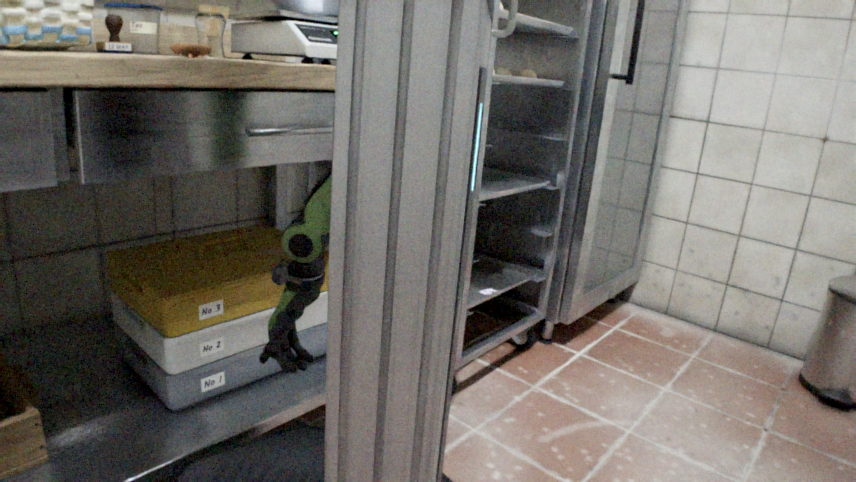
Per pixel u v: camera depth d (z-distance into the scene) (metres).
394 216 0.452
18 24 0.658
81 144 0.668
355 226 0.453
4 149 0.603
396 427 0.503
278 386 1.135
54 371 1.094
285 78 0.838
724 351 1.928
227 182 1.572
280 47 1.073
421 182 0.435
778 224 1.882
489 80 1.231
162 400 1.025
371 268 0.462
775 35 1.784
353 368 0.492
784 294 1.904
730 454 1.356
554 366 1.746
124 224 1.374
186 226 1.509
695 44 1.966
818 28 1.694
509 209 1.868
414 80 0.414
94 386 1.062
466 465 1.264
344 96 0.424
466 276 1.363
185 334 0.984
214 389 1.062
